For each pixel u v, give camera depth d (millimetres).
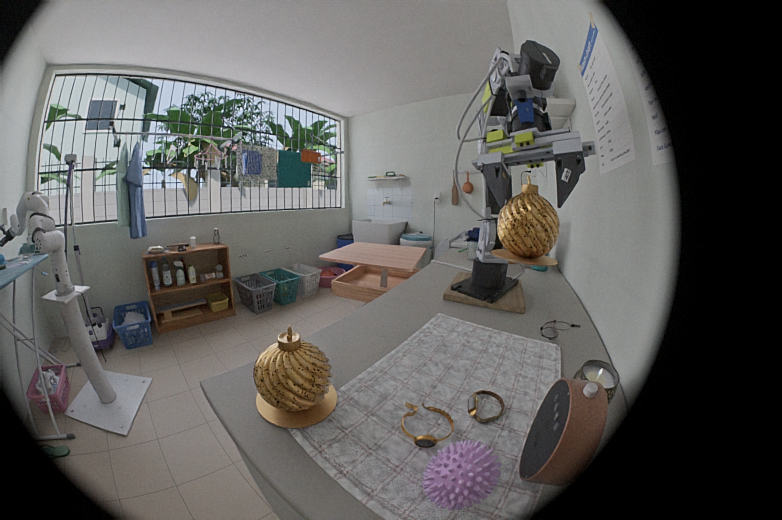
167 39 1152
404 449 142
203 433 727
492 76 290
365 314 460
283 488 107
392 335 372
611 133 178
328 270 3115
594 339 182
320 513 82
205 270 2124
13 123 452
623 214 167
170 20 956
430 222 2725
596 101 206
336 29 1355
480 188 2221
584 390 61
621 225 174
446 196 2541
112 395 706
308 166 2849
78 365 807
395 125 2927
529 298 416
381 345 344
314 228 3180
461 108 2232
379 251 1808
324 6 1091
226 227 2280
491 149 281
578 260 392
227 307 2057
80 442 319
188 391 1000
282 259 2830
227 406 204
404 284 623
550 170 787
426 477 95
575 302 323
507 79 191
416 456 131
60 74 824
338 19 1232
